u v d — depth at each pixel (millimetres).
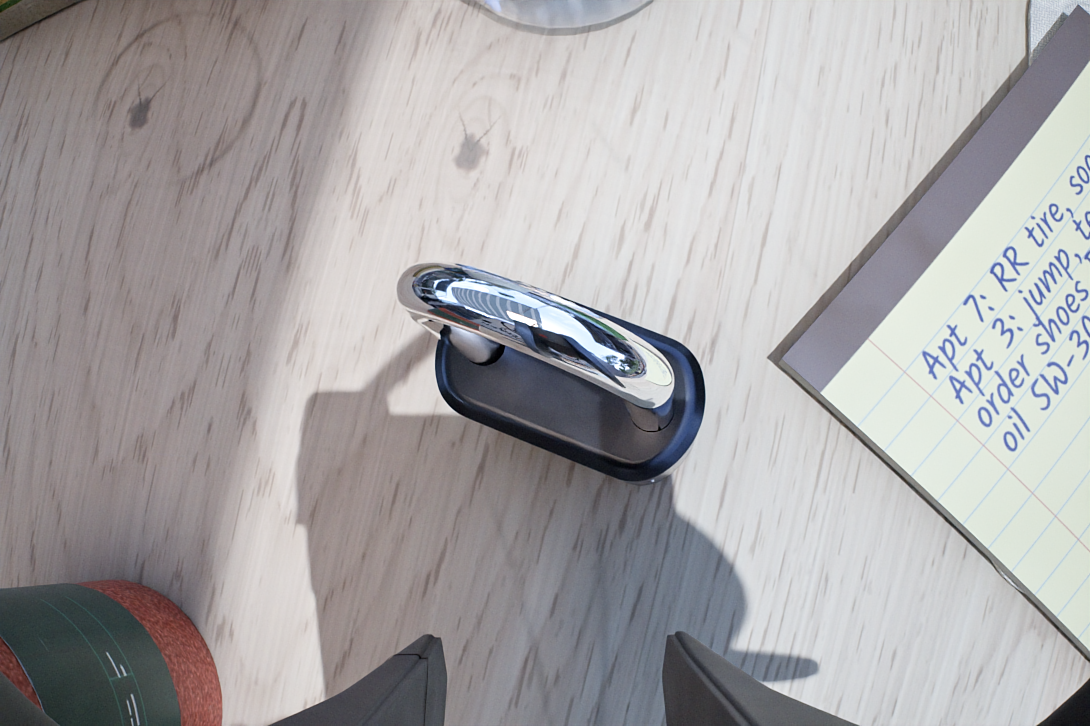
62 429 231
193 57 240
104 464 228
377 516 215
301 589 216
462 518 212
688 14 220
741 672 107
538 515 210
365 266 224
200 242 231
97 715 162
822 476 202
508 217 220
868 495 200
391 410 218
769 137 214
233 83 236
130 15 246
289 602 216
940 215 195
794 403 205
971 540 192
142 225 235
